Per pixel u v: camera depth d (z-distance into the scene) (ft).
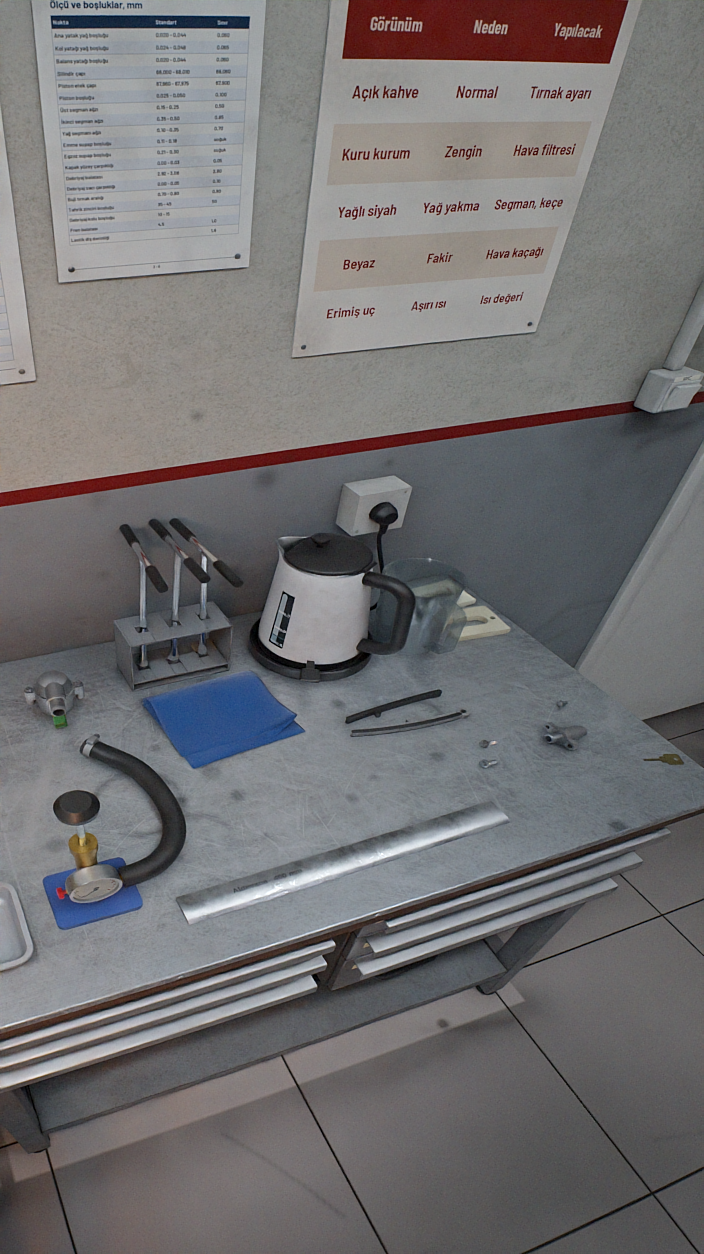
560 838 2.943
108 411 3.070
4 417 2.949
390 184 2.743
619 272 3.347
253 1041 4.327
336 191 2.703
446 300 3.169
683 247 3.354
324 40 2.350
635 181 3.043
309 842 2.954
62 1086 4.140
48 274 2.618
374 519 3.729
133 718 3.532
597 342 3.601
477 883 2.825
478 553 4.474
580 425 3.973
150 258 2.676
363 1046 4.762
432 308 3.177
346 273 2.945
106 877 2.548
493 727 3.445
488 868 2.840
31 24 2.100
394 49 2.418
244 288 2.874
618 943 5.287
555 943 5.302
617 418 4.022
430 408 3.576
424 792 3.146
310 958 2.884
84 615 3.839
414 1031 4.831
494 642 3.947
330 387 3.318
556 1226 3.932
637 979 5.066
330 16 2.296
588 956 5.215
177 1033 3.066
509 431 3.843
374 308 3.093
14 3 2.053
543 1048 4.717
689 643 6.235
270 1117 4.433
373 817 3.047
